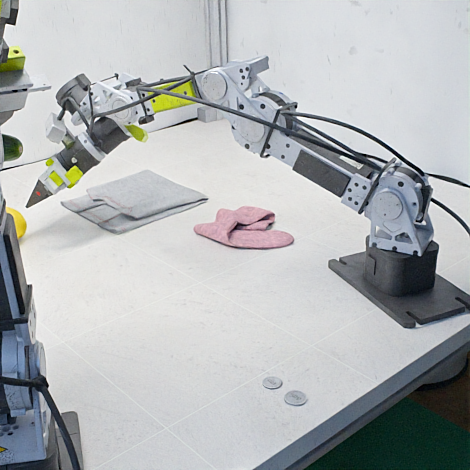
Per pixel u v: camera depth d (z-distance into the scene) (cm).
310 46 163.2
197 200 137.4
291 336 95.5
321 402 82.8
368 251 105.0
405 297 102.1
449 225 126.4
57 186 119.2
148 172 149.3
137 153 167.0
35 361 64.2
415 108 147.3
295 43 166.7
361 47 154.3
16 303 61.3
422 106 146.0
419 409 168.2
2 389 62.0
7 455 63.9
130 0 167.2
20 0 149.2
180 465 74.1
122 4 166.3
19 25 150.7
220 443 77.0
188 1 179.7
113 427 79.7
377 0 147.7
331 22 157.3
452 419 198.5
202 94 106.3
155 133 181.2
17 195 144.5
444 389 210.7
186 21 181.3
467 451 155.1
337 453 155.5
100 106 115.6
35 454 64.3
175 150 168.3
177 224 129.6
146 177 147.6
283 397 83.8
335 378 86.9
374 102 156.6
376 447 156.9
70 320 100.5
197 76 105.5
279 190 143.6
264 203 137.6
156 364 90.4
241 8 177.8
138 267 114.7
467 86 138.3
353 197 100.5
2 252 58.4
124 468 73.9
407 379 90.3
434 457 153.7
